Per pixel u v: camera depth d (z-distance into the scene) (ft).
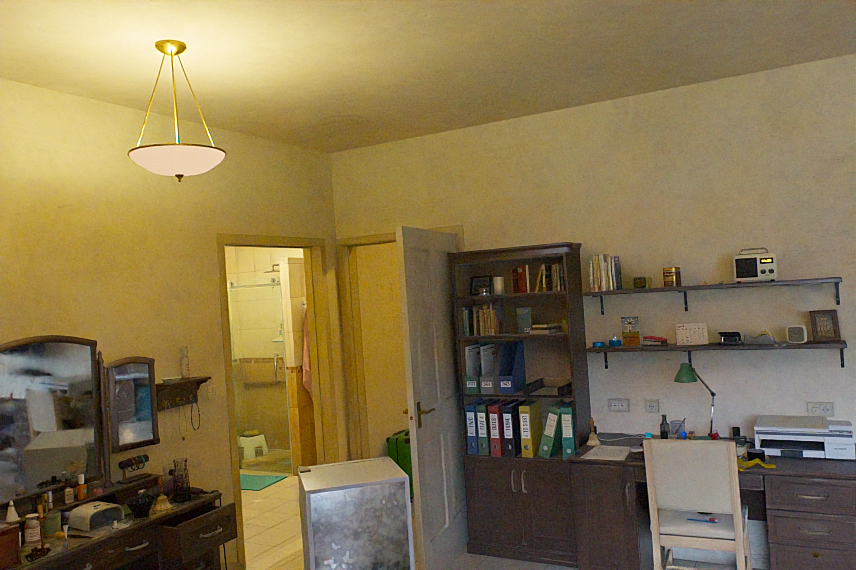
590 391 14.542
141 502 10.603
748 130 12.964
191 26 8.974
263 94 12.154
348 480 10.701
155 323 12.596
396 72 11.438
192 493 11.501
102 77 10.697
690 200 13.489
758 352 12.989
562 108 14.601
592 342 14.492
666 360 13.788
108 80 10.855
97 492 10.918
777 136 12.736
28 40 9.066
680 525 11.221
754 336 13.014
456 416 15.161
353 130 15.287
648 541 12.662
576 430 13.630
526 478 14.094
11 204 10.449
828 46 11.629
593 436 13.342
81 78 10.677
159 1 8.176
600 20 9.743
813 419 11.964
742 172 13.033
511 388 14.370
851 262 12.235
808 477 10.722
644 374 14.001
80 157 11.496
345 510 10.440
